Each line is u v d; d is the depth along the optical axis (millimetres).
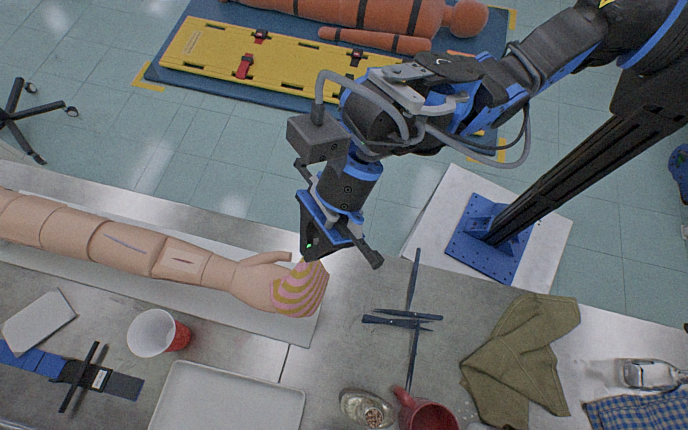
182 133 1790
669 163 666
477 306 705
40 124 1793
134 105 1854
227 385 637
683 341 688
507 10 2161
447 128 389
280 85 1837
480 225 1090
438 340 678
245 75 1844
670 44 430
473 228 1079
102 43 2023
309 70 1875
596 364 667
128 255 579
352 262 735
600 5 431
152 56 1992
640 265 1566
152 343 619
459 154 1776
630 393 649
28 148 1618
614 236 1618
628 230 1631
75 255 596
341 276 723
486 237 1047
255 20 2082
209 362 654
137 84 1908
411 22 1889
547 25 431
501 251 1067
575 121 1875
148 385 637
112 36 2046
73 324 675
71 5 2138
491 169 1745
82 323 676
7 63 1946
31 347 653
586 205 1678
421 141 363
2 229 592
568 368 663
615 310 1485
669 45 431
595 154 633
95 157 1724
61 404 623
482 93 364
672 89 454
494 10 2160
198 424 612
